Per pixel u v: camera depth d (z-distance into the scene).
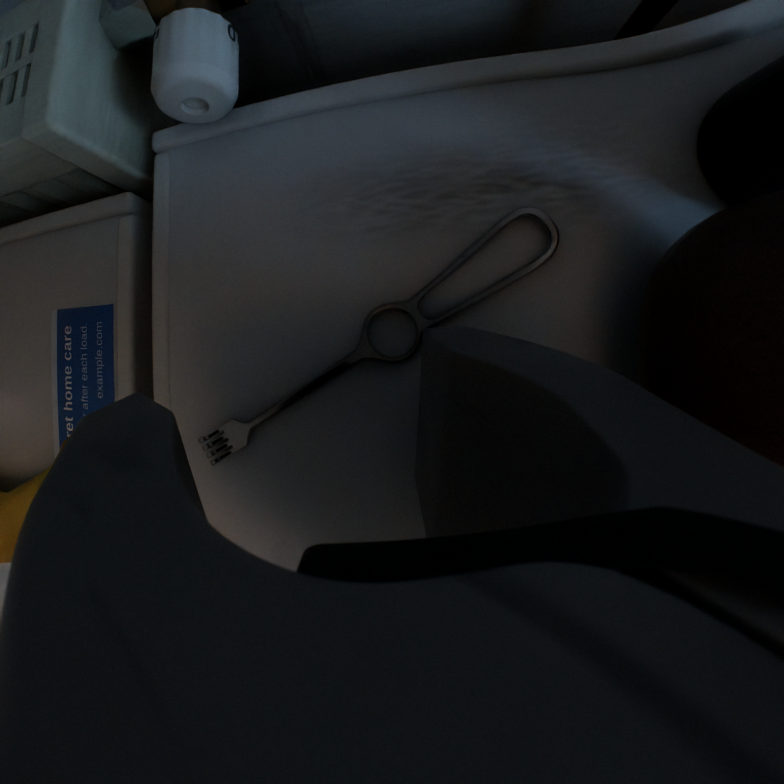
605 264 0.115
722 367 0.068
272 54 0.235
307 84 0.269
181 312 0.169
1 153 0.150
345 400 0.142
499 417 0.068
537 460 0.058
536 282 0.123
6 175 0.175
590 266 0.116
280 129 0.161
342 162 0.150
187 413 0.164
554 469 0.053
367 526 0.134
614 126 0.116
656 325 0.084
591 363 0.060
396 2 0.191
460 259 0.128
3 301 0.214
